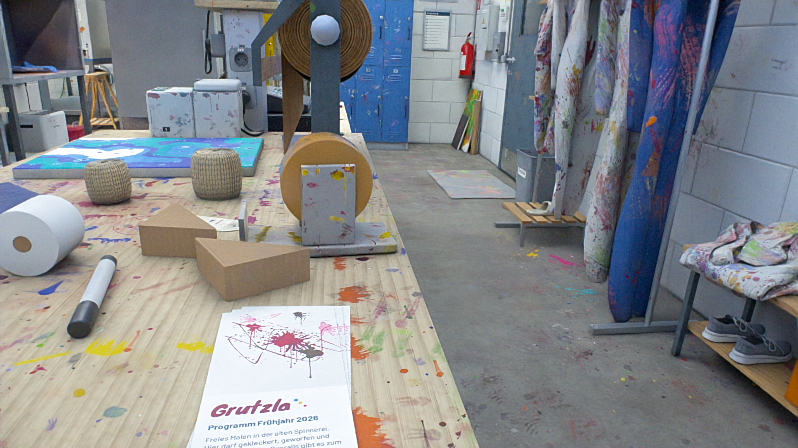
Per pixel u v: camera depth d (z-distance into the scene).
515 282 2.600
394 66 5.502
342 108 3.000
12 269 0.506
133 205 0.742
